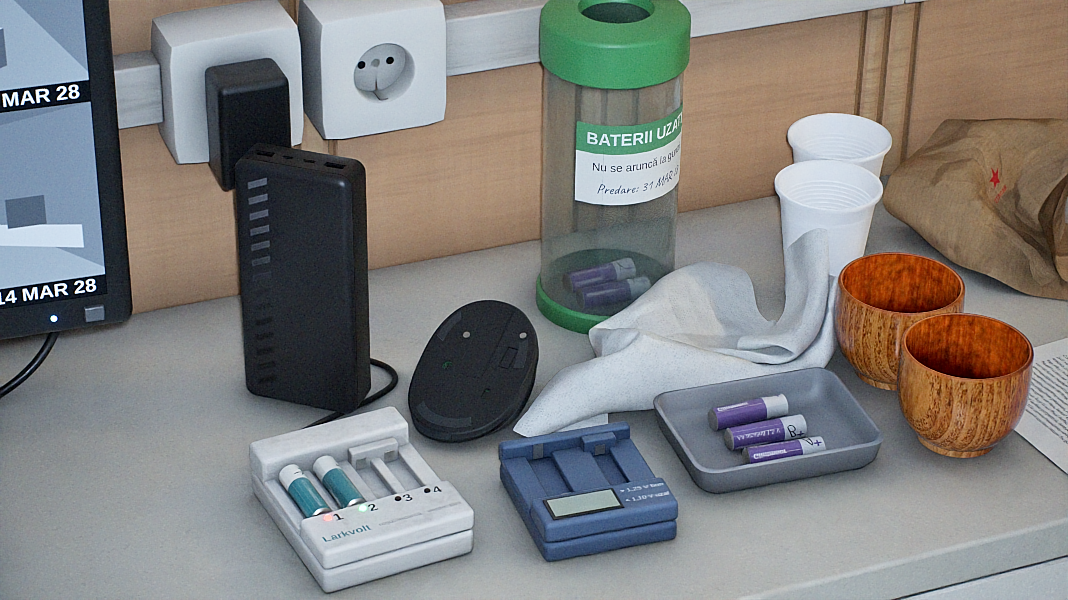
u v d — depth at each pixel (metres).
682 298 1.578
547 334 1.605
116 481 1.455
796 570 1.390
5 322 1.335
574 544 1.390
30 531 1.411
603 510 1.390
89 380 1.550
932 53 1.770
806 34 1.721
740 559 1.398
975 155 1.707
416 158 1.649
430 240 1.684
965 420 1.457
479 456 1.483
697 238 1.718
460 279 1.665
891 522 1.430
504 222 1.700
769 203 1.764
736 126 1.736
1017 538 1.426
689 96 1.708
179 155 1.529
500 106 1.654
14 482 1.453
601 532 1.392
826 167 1.640
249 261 1.481
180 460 1.475
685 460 1.460
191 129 1.523
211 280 1.634
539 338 1.601
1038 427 1.517
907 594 1.414
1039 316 1.633
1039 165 1.733
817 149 1.707
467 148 1.660
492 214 1.693
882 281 1.582
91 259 1.332
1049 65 1.817
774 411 1.507
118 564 1.385
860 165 1.650
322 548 1.352
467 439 1.483
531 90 1.657
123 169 1.570
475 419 1.484
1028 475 1.473
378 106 1.566
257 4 1.543
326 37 1.528
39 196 1.304
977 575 1.428
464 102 1.642
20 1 1.248
